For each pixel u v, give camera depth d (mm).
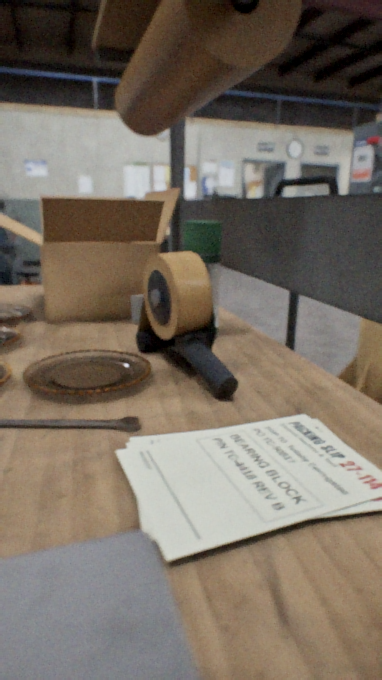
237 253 872
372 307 503
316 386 578
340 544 305
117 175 8400
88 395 537
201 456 397
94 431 451
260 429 448
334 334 4173
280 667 222
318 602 260
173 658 139
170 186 1261
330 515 326
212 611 253
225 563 287
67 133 7959
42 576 168
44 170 8016
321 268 596
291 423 461
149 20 940
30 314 874
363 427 471
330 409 512
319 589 269
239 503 335
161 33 604
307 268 629
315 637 238
